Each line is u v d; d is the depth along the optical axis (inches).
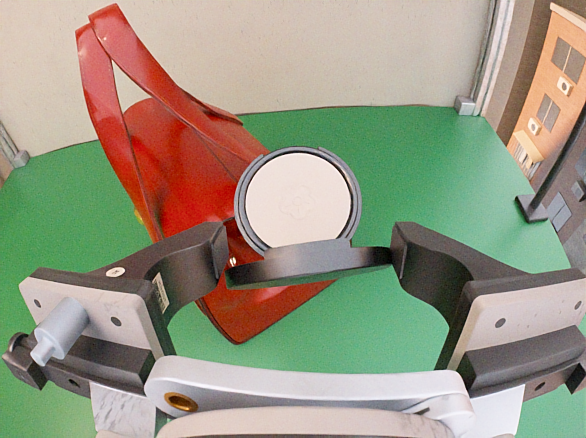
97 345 2.38
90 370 2.23
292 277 4.07
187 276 4.25
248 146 15.32
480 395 2.02
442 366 2.72
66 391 12.89
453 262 3.70
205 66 23.85
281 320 15.86
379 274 17.12
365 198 20.65
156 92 8.64
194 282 4.36
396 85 25.85
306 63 24.22
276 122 26.68
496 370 2.02
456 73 24.43
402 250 4.47
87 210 21.90
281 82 25.55
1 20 14.97
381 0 19.62
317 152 7.28
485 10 19.15
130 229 20.35
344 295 16.51
